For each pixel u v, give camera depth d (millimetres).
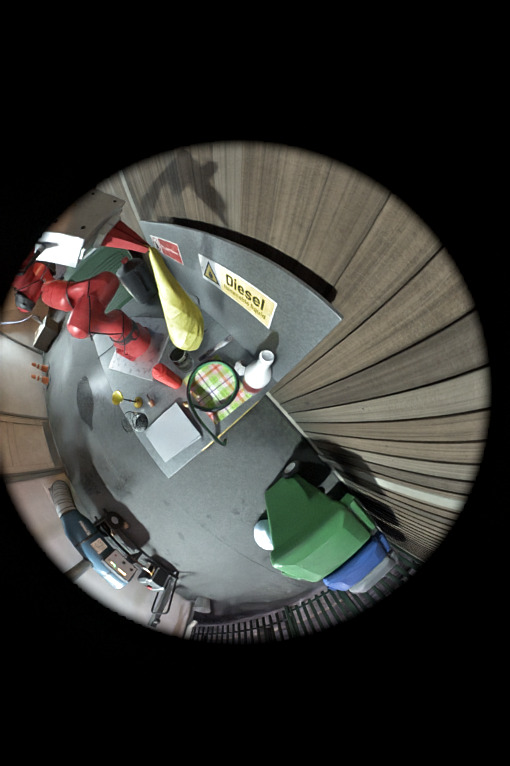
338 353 385
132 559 753
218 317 602
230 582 973
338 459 941
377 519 874
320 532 441
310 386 662
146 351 618
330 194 72
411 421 245
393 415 313
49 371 1469
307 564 385
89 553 401
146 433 552
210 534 1159
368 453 535
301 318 265
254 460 1325
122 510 1156
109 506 1148
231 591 916
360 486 846
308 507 665
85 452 1267
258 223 231
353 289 214
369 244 111
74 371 1466
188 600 785
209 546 1121
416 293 100
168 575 847
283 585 937
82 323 264
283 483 1146
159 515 1182
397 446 337
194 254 339
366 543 443
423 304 100
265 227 233
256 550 1116
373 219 66
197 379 608
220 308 520
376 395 346
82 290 244
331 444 875
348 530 420
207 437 569
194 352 631
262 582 971
